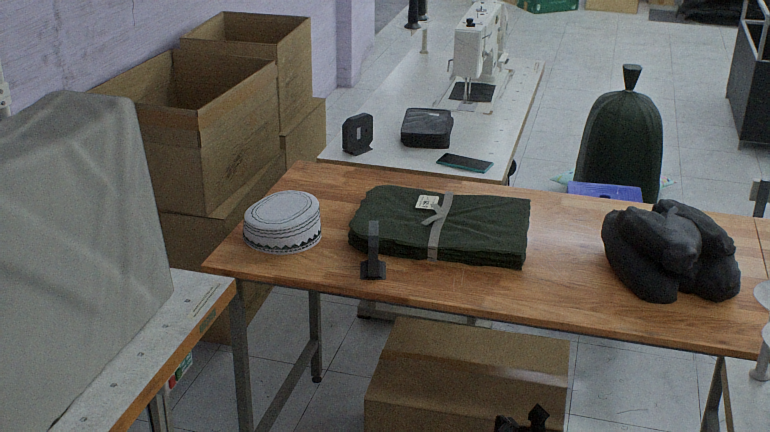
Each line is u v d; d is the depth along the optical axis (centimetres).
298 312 318.0
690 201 406.3
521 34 665.0
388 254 203.4
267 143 310.8
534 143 467.7
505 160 255.2
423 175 248.2
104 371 163.0
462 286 192.0
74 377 154.4
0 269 133.5
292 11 453.6
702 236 190.2
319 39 501.4
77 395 155.6
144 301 174.1
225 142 279.5
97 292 158.6
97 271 158.2
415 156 256.9
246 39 359.6
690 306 186.0
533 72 331.5
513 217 212.6
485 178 243.6
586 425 264.7
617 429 263.2
